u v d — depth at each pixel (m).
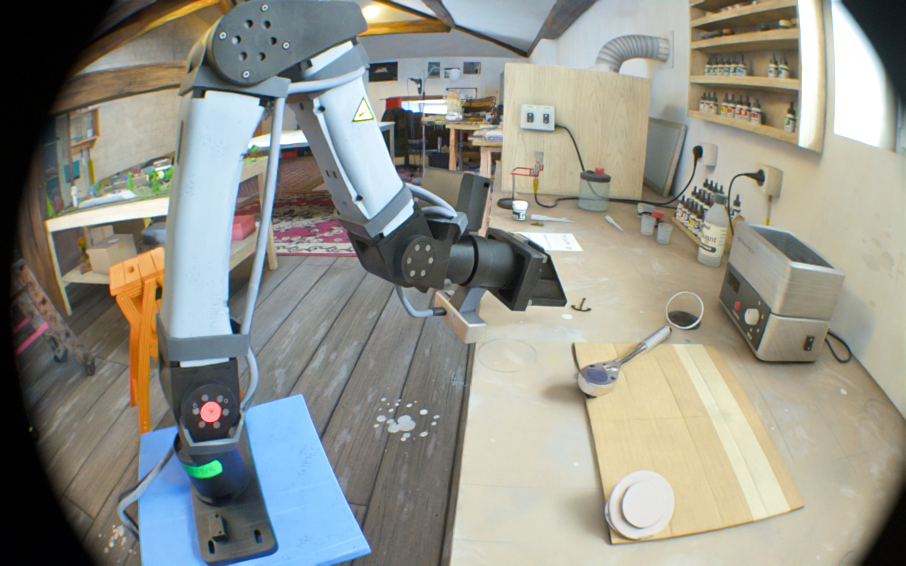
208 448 0.263
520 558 0.279
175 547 0.249
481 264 0.480
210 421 0.270
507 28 5.038
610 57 1.328
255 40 0.206
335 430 1.461
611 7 1.996
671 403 0.432
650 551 0.273
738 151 0.922
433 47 6.834
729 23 0.770
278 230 3.503
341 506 0.332
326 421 1.499
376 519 1.129
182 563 0.236
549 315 0.616
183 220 0.229
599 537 0.292
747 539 0.263
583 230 0.974
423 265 0.409
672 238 0.960
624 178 1.245
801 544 0.238
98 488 0.943
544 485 0.346
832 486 0.285
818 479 0.300
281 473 0.357
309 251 3.030
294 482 0.349
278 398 1.590
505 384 0.475
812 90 0.517
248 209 4.227
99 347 1.743
